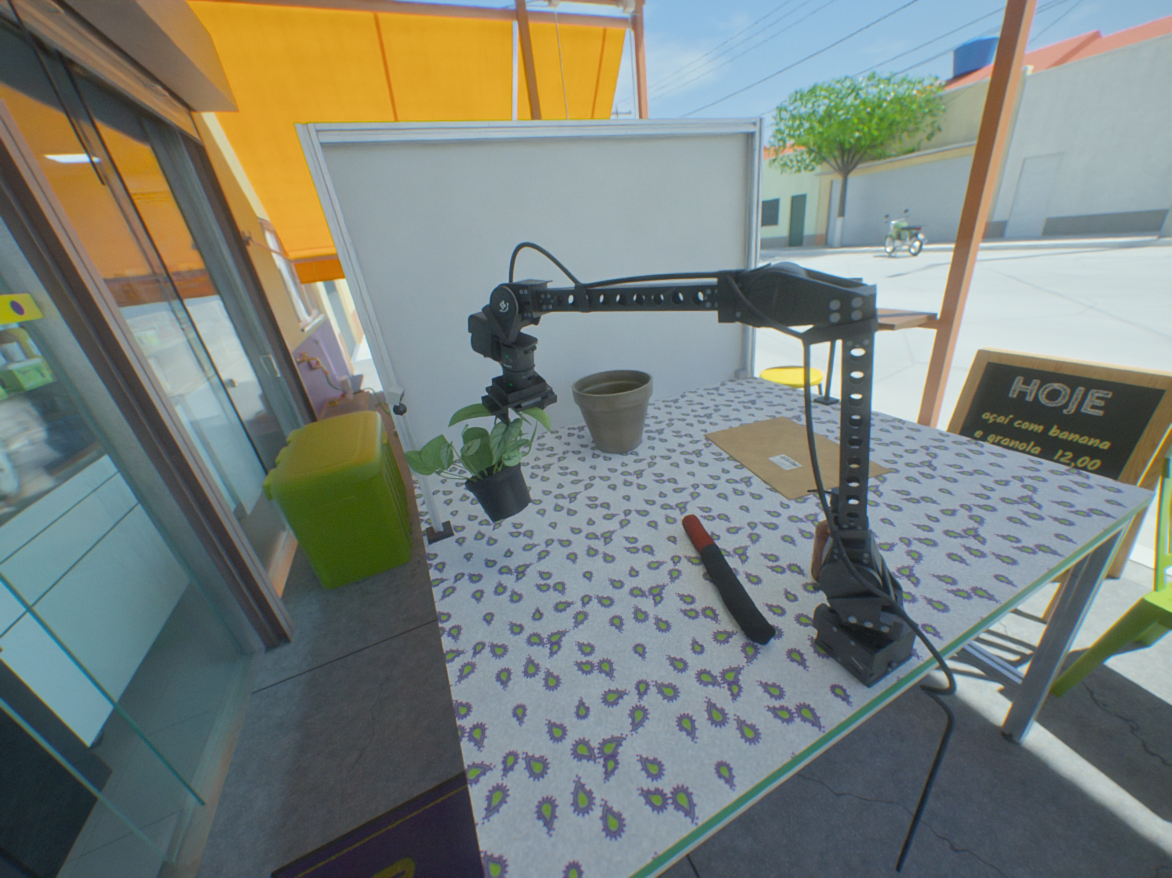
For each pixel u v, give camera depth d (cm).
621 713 61.3
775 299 48.3
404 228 117.4
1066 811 111.8
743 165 155.5
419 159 113.8
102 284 137.0
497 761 57.4
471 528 106.8
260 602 185.6
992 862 104.8
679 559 88.6
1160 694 134.3
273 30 292.4
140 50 195.5
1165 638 150.2
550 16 338.2
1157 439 135.1
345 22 303.0
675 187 147.1
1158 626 144.1
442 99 363.2
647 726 59.3
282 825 128.5
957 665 149.7
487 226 126.1
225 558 170.2
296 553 253.5
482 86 366.7
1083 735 126.7
